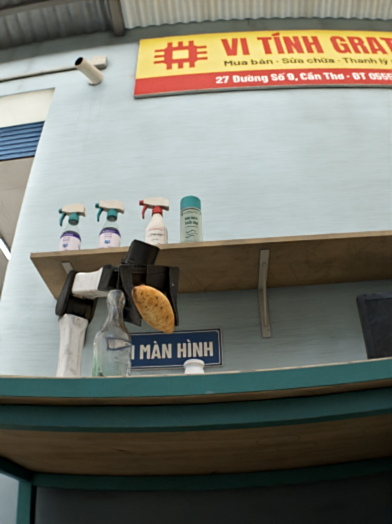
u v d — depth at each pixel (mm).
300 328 1370
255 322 1394
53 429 602
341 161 1734
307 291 1437
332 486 1103
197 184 1721
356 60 2085
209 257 1309
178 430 597
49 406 606
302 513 1072
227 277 1395
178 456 899
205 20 2423
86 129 1958
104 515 1108
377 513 1045
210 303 1443
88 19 2379
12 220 4103
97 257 1299
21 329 1441
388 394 575
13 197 3854
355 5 2316
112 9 2256
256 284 1431
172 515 1099
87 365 1358
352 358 1300
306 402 582
